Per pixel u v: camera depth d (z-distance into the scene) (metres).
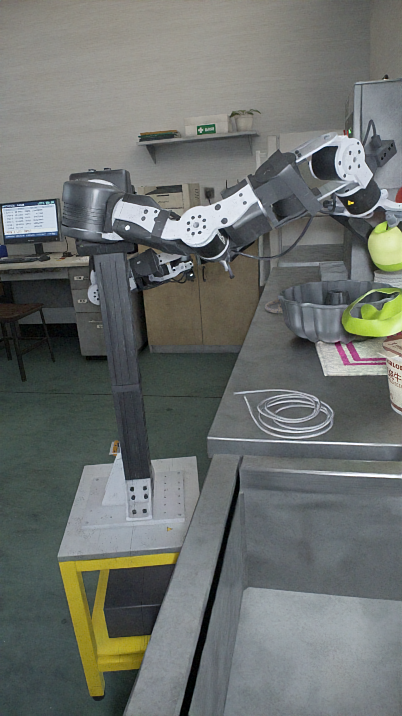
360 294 1.163
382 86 1.375
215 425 0.741
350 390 0.823
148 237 0.745
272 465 0.625
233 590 0.588
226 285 3.402
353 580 0.648
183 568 0.466
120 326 1.025
